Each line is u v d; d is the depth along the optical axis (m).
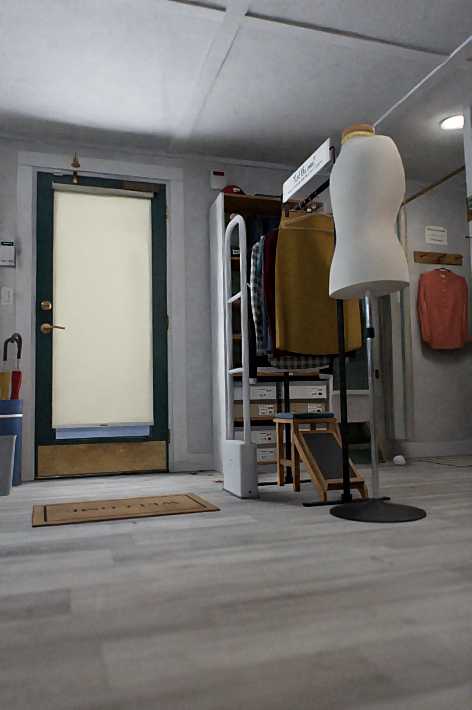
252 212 3.985
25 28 2.592
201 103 3.244
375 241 2.143
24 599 1.302
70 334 3.578
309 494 2.689
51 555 1.683
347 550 1.669
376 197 2.166
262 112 3.391
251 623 1.132
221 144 3.800
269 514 2.230
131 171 3.787
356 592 1.302
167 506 2.400
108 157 3.765
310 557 1.602
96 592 1.340
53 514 2.275
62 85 3.060
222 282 3.594
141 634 1.089
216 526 2.033
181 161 3.921
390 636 1.055
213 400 3.796
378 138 2.153
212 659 0.976
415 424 4.319
